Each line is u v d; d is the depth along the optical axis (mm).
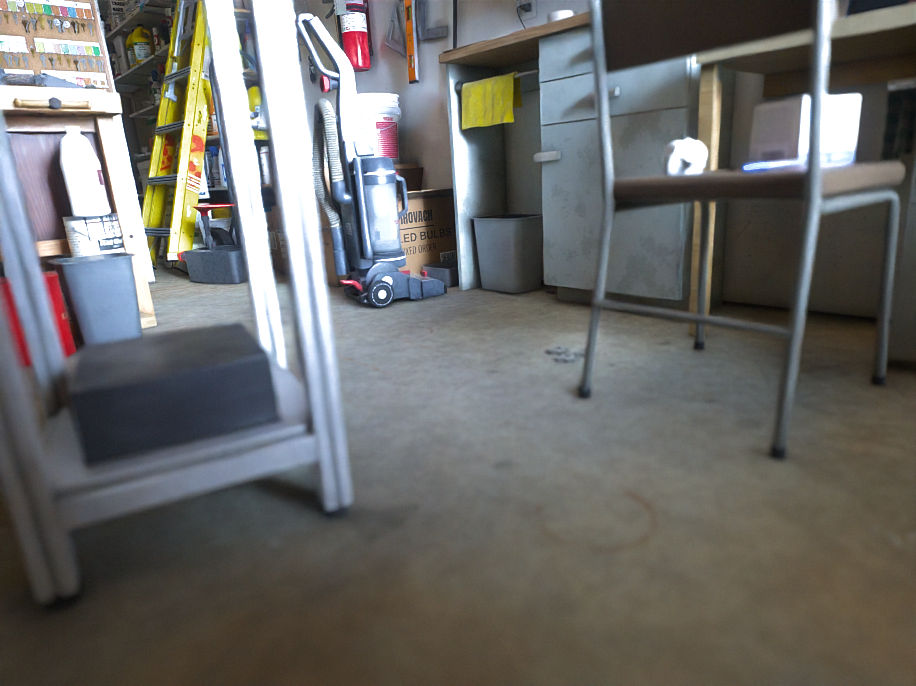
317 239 760
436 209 2721
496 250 2369
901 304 1265
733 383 1288
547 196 2040
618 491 892
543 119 1978
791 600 653
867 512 802
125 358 851
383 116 2780
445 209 2758
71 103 1924
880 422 1061
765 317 1792
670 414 1151
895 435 1010
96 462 748
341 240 2320
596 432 1094
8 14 2646
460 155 2362
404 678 583
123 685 596
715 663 578
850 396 1181
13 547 847
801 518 798
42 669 623
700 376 1341
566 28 1812
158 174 3728
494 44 2028
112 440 752
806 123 1043
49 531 682
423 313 2129
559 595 683
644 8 1003
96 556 813
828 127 1057
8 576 782
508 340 1723
